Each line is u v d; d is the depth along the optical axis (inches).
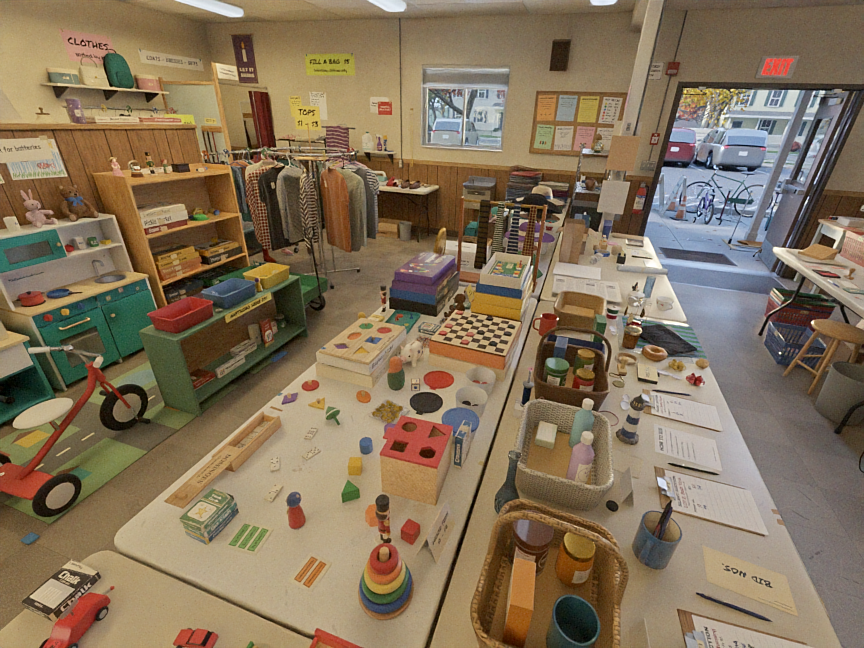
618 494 42.38
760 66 167.55
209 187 139.40
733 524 39.54
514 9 178.61
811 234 187.96
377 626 30.56
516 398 54.12
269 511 38.99
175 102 220.15
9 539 65.40
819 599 33.79
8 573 60.70
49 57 173.17
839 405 98.49
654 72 180.63
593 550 31.35
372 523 37.71
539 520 28.04
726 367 121.49
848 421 98.82
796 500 78.40
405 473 39.30
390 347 61.49
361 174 152.89
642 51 121.59
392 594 30.60
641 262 115.45
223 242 142.13
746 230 291.28
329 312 144.69
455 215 238.17
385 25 206.71
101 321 104.21
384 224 234.96
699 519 40.04
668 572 35.14
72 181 103.04
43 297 97.78
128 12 198.25
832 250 123.56
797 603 33.24
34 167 95.37
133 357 114.02
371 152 237.91
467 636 30.20
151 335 85.59
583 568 31.17
